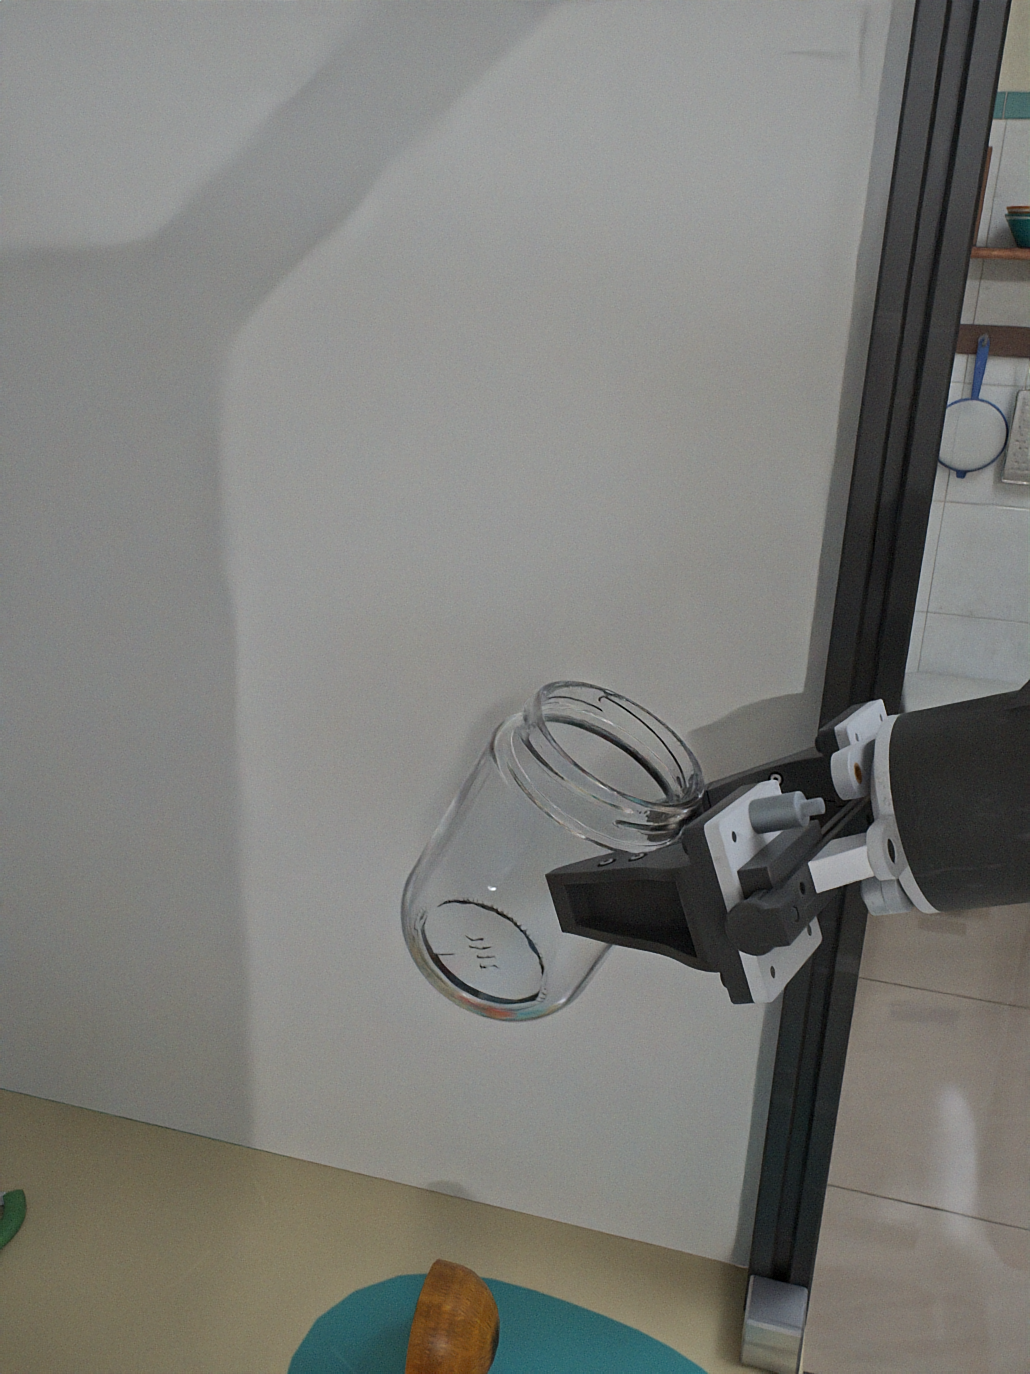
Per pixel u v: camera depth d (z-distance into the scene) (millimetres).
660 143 479
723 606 532
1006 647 2816
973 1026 2315
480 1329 547
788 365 493
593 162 488
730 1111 614
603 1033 619
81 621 625
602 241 497
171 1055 704
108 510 599
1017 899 328
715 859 304
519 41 481
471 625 567
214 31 512
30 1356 578
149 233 548
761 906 286
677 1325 607
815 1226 586
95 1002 707
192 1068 703
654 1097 623
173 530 593
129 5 518
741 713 545
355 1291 619
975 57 417
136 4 517
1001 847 316
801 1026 553
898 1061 2207
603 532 536
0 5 533
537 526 543
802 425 499
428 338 529
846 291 478
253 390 559
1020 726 317
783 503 511
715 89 468
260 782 627
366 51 498
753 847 316
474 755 588
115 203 548
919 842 326
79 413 587
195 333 557
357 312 534
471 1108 657
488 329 521
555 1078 636
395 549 565
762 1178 586
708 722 551
